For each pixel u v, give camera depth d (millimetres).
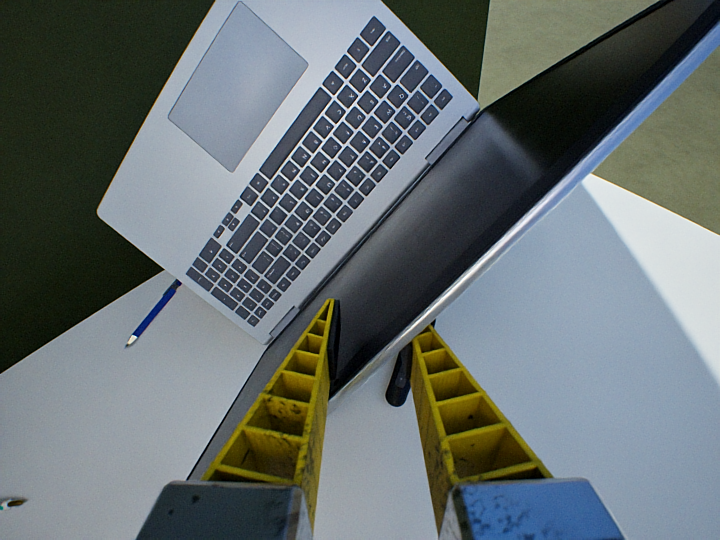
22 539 324
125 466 358
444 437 62
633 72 81
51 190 475
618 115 71
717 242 387
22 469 375
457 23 704
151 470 350
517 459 61
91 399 420
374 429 337
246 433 66
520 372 343
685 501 250
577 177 75
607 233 427
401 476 307
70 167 472
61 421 407
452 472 55
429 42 696
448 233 118
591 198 468
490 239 83
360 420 345
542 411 317
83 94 426
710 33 63
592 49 128
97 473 358
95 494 344
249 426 66
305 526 52
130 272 643
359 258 263
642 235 415
